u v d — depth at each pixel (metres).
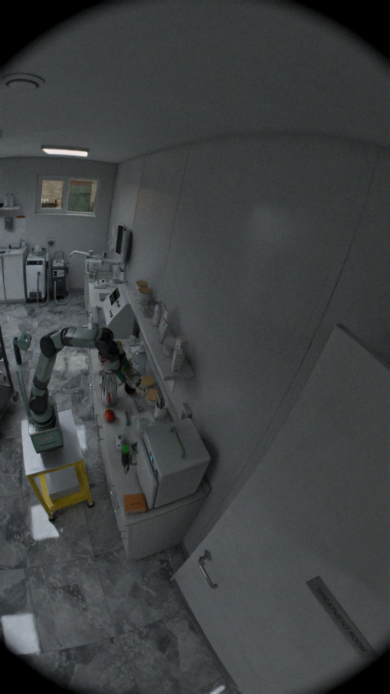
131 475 1.197
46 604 0.967
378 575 0.283
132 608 1.191
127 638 1.003
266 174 0.739
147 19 0.211
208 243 1.116
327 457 0.415
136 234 2.296
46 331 3.289
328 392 0.411
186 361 1.356
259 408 0.872
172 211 1.476
